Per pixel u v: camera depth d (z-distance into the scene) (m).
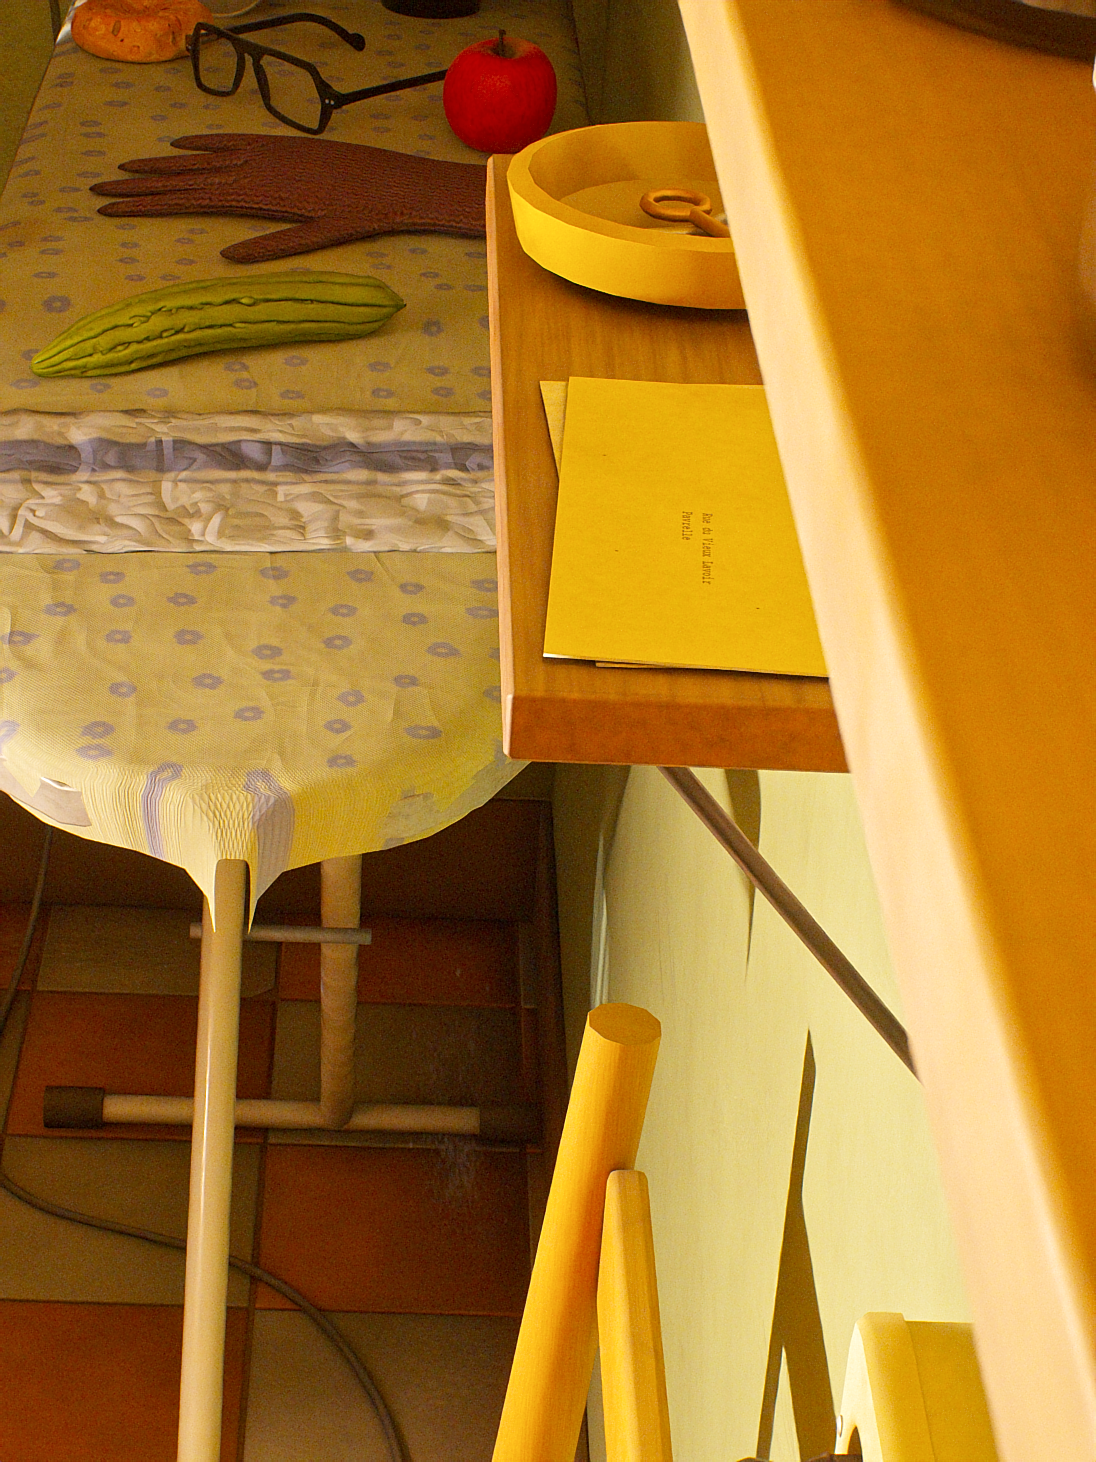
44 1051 2.588
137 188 1.772
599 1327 1.116
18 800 1.266
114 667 1.301
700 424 0.832
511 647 0.724
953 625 0.206
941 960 0.184
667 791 1.678
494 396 0.866
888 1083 0.939
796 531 0.779
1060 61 0.316
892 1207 0.923
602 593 0.743
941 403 0.238
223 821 1.230
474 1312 2.336
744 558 0.764
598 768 2.196
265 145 1.803
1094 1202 0.153
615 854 2.014
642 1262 1.063
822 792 1.101
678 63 1.783
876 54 0.314
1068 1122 0.159
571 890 2.434
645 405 0.841
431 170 1.781
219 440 1.494
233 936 1.956
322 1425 2.219
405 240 1.747
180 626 1.335
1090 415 0.238
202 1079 1.940
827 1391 1.034
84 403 1.530
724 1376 1.319
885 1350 0.712
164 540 1.399
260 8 2.109
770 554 0.767
